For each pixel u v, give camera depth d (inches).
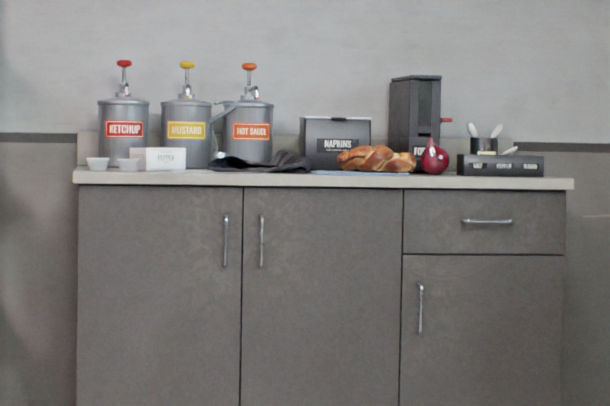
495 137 158.07
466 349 142.23
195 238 137.42
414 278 141.02
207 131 152.12
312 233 139.19
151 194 136.54
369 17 160.97
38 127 155.82
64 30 155.73
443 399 142.12
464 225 141.55
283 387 139.51
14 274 156.22
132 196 136.26
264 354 139.05
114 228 136.15
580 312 166.66
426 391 141.80
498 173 145.18
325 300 139.73
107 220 136.01
